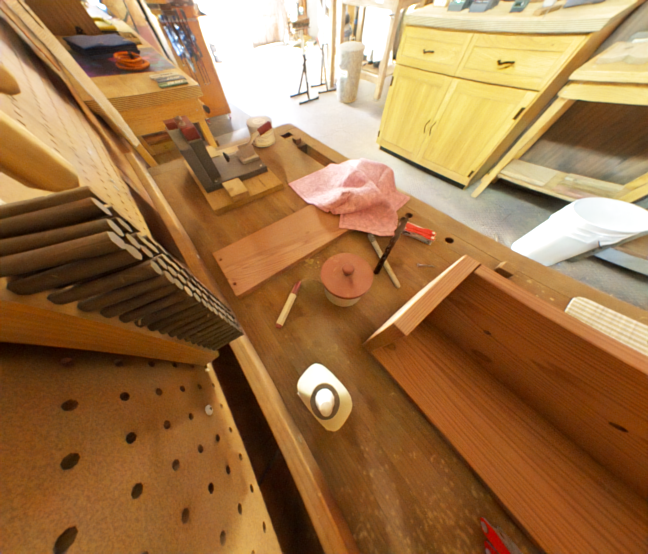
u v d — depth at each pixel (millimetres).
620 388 178
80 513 83
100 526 85
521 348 219
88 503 86
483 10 1369
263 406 241
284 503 246
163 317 130
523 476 230
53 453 85
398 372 281
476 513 229
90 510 85
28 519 74
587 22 1097
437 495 234
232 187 498
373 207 452
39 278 80
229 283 367
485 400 264
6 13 778
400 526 223
